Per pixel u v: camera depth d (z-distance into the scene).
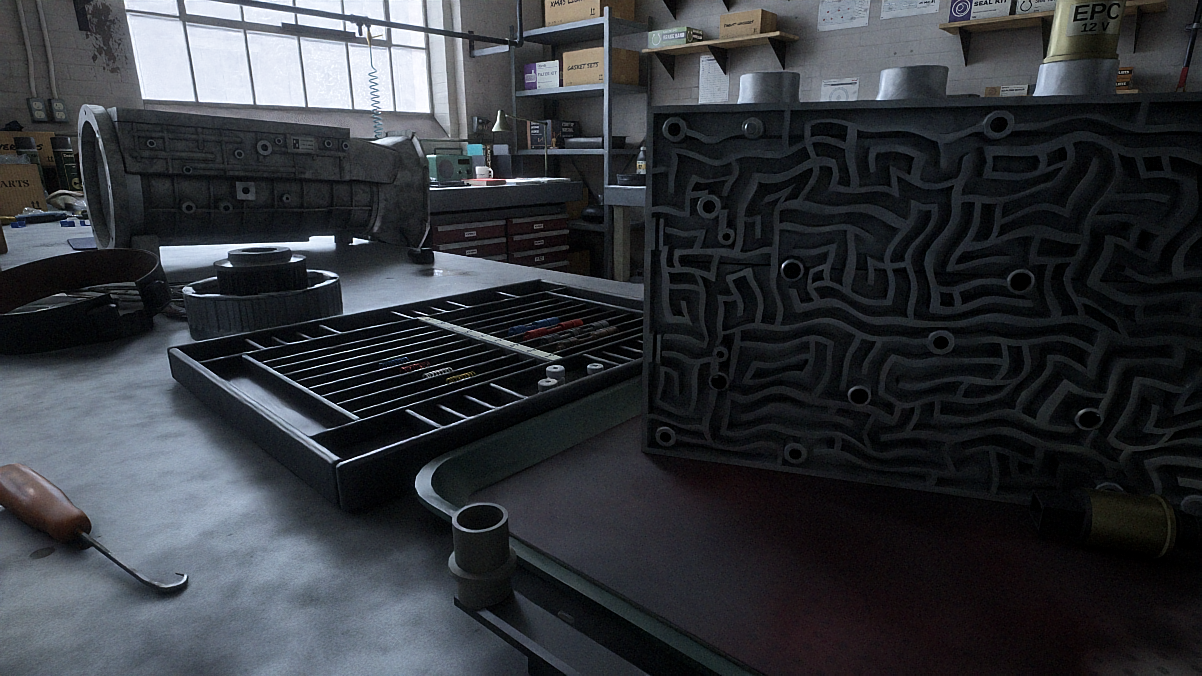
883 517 0.325
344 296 0.865
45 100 2.949
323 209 1.247
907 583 0.275
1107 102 0.280
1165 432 0.307
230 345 0.560
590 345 0.561
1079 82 0.292
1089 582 0.275
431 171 4.135
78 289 0.751
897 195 0.316
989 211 0.315
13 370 0.573
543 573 0.261
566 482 0.361
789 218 0.344
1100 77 0.290
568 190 4.155
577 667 0.214
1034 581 0.276
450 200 3.509
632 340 0.564
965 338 0.325
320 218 1.263
